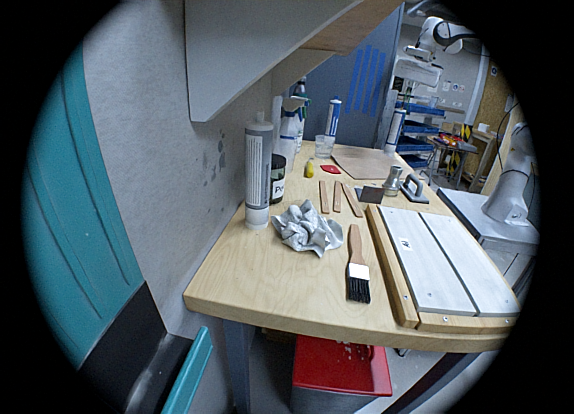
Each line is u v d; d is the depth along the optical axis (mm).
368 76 1044
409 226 488
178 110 261
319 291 355
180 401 150
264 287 354
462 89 5838
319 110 1161
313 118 1186
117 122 176
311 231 435
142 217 228
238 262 396
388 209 548
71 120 98
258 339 1161
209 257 401
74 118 99
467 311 298
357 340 317
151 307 185
